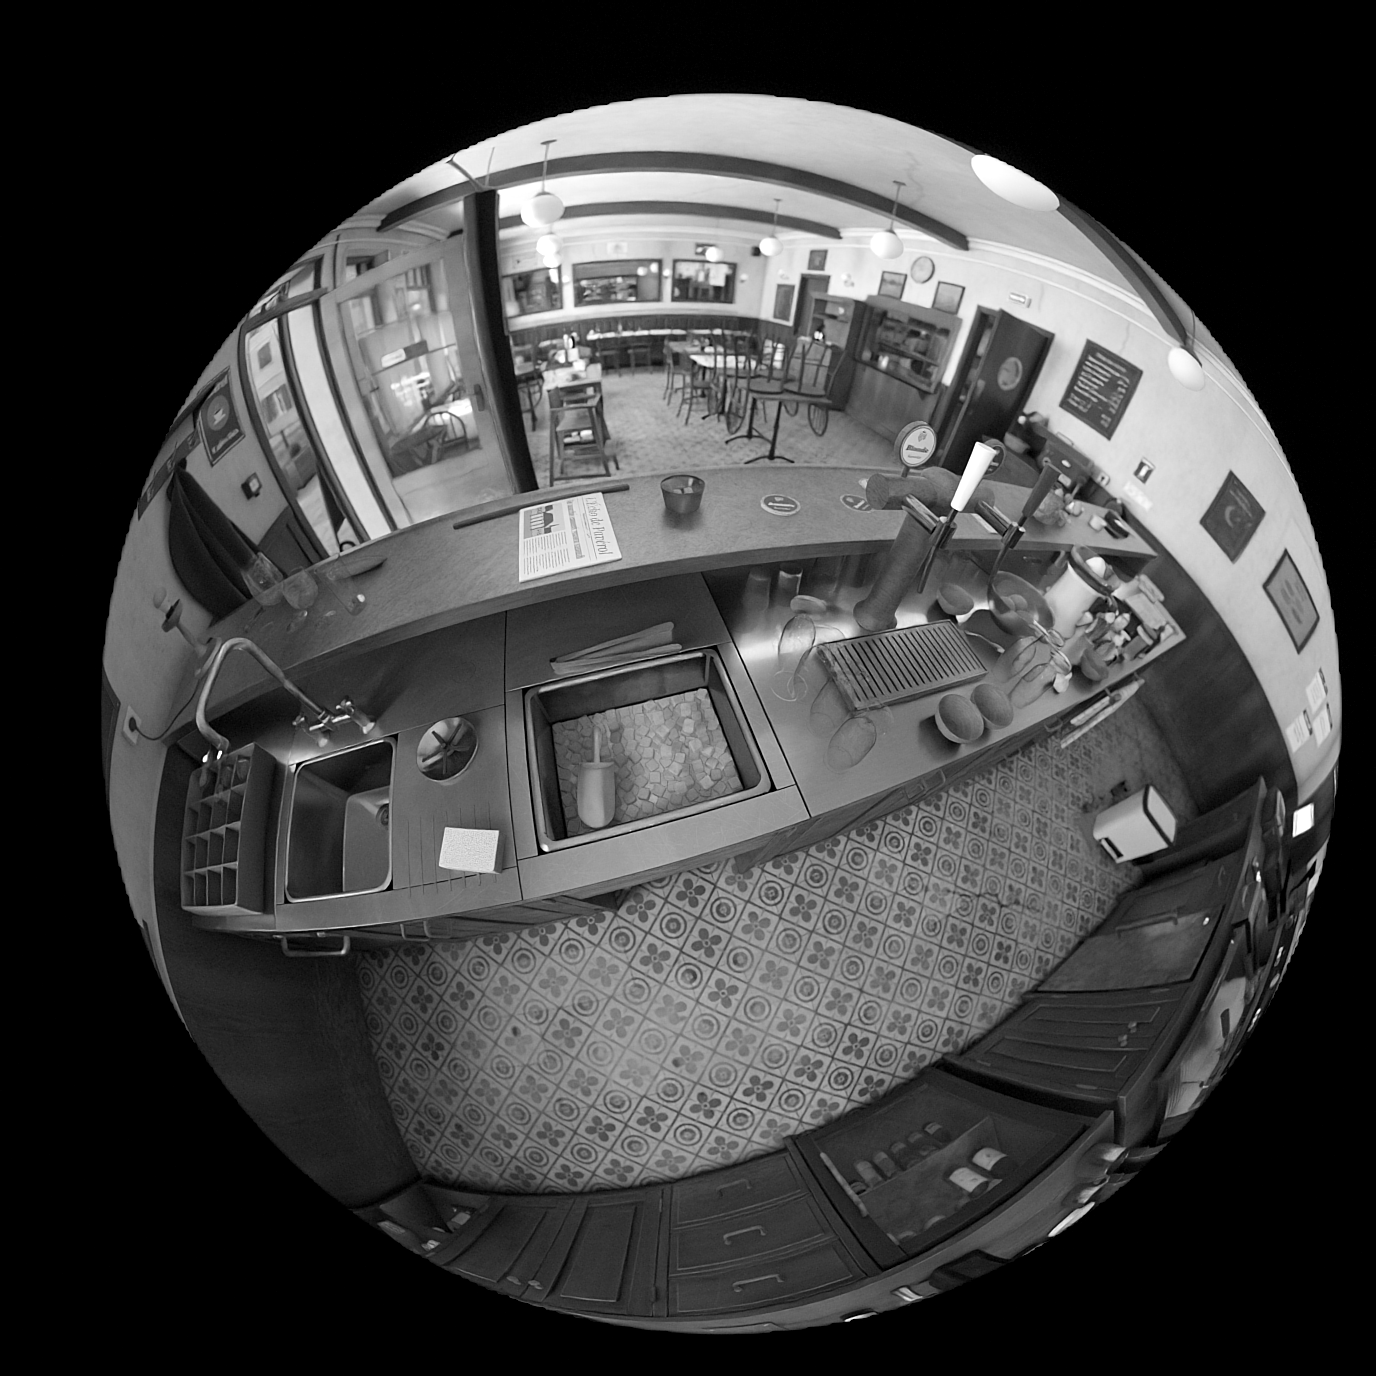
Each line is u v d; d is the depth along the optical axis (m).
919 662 0.854
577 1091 0.952
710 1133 0.908
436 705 0.718
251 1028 0.340
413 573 0.652
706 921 1.337
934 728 0.785
